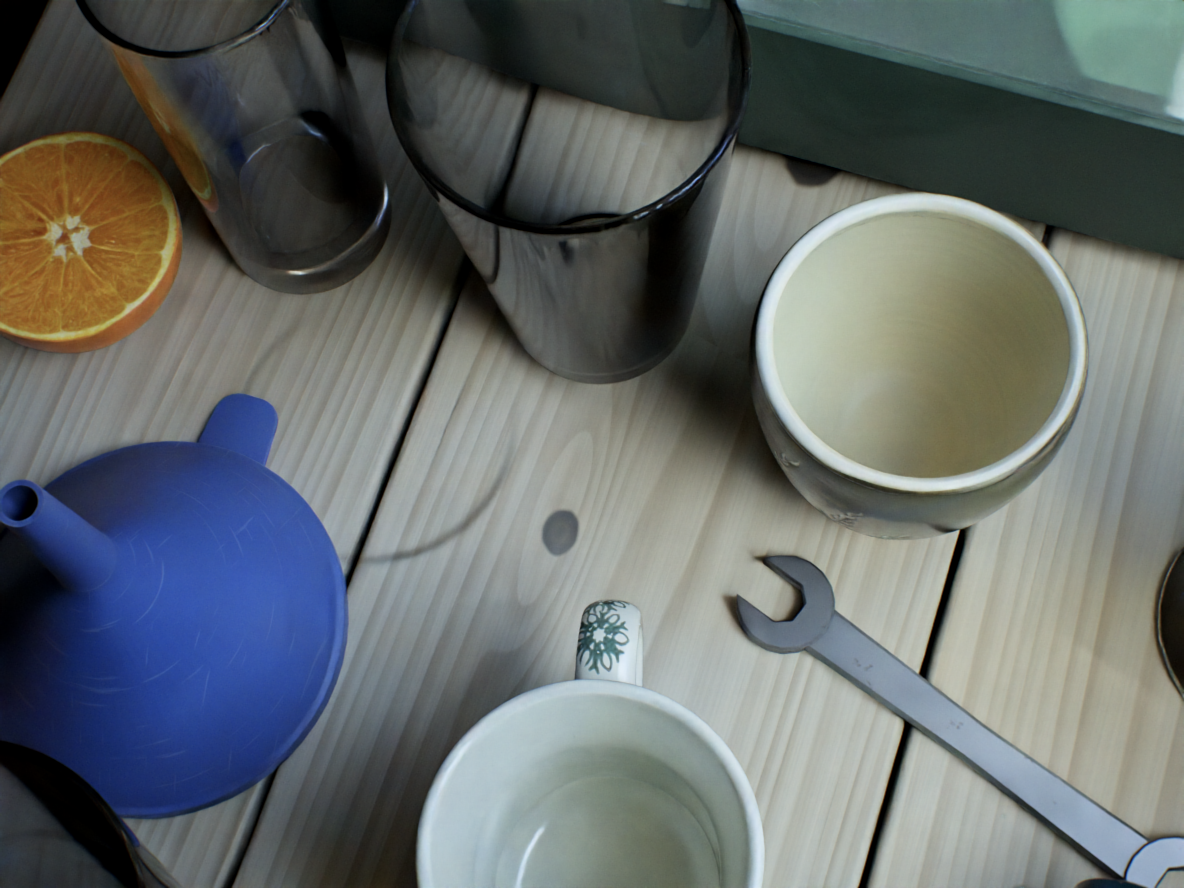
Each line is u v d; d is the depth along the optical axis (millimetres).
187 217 628
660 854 542
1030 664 562
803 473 508
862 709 560
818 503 527
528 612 577
